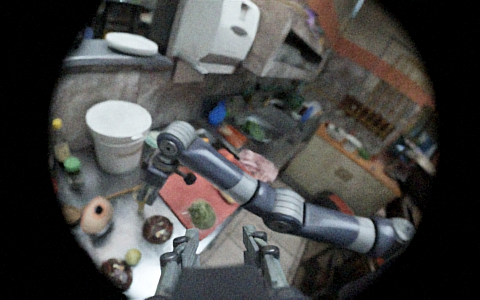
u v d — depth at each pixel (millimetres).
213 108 1228
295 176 2358
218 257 1345
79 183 495
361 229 369
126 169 628
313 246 1805
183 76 828
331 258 1248
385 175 1945
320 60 1756
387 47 2727
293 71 1184
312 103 2485
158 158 379
